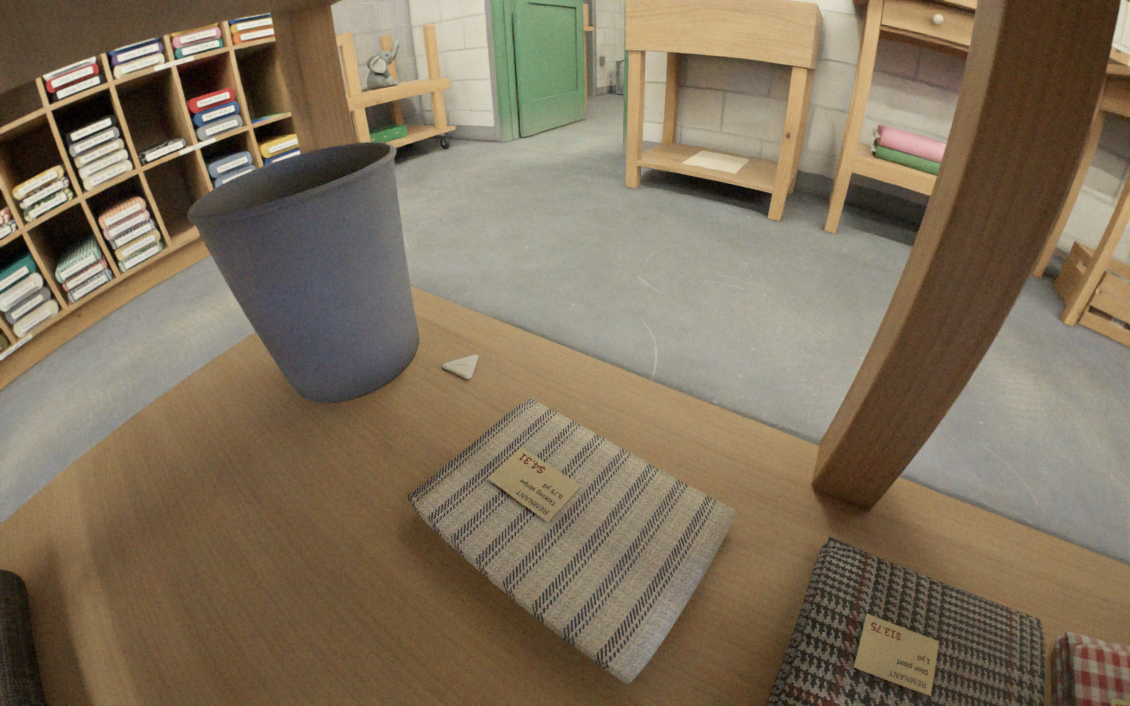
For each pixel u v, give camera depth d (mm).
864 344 878
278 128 1742
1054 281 1142
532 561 304
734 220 1451
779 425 711
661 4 1228
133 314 1132
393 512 370
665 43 1307
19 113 829
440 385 507
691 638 273
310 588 303
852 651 221
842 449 329
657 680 250
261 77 1601
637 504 341
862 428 307
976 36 159
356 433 447
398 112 2527
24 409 734
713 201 1607
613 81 4763
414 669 258
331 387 467
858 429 309
